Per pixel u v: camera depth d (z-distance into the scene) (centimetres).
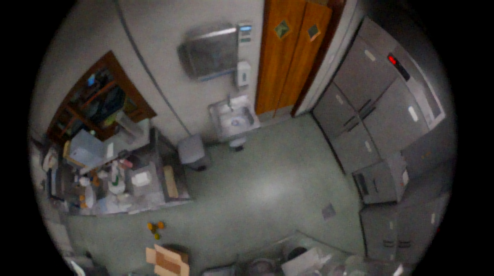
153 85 81.0
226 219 158.4
